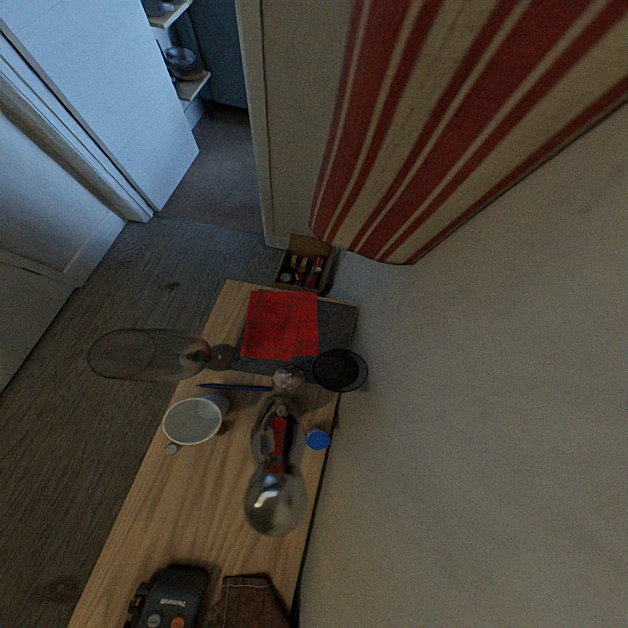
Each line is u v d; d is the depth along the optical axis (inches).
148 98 43.68
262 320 16.23
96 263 50.37
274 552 12.48
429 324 8.82
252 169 64.02
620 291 3.82
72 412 41.33
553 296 4.81
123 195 46.76
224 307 16.64
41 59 28.11
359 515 9.39
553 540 3.67
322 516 13.10
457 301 7.67
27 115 31.66
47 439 39.69
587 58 3.95
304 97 23.81
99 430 40.86
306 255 51.34
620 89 4.28
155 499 12.71
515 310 5.54
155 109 45.93
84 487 38.10
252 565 12.22
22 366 42.89
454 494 5.59
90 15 31.36
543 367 4.58
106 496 38.00
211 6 45.16
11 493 36.95
